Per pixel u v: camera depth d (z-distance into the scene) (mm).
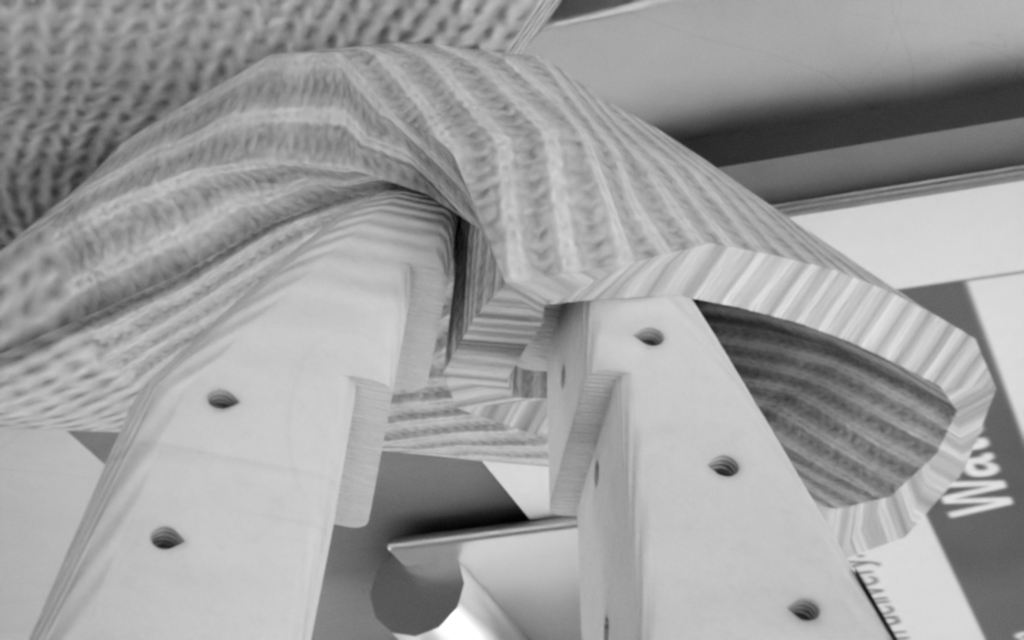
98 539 128
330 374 138
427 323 150
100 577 126
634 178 148
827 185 209
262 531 130
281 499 132
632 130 154
